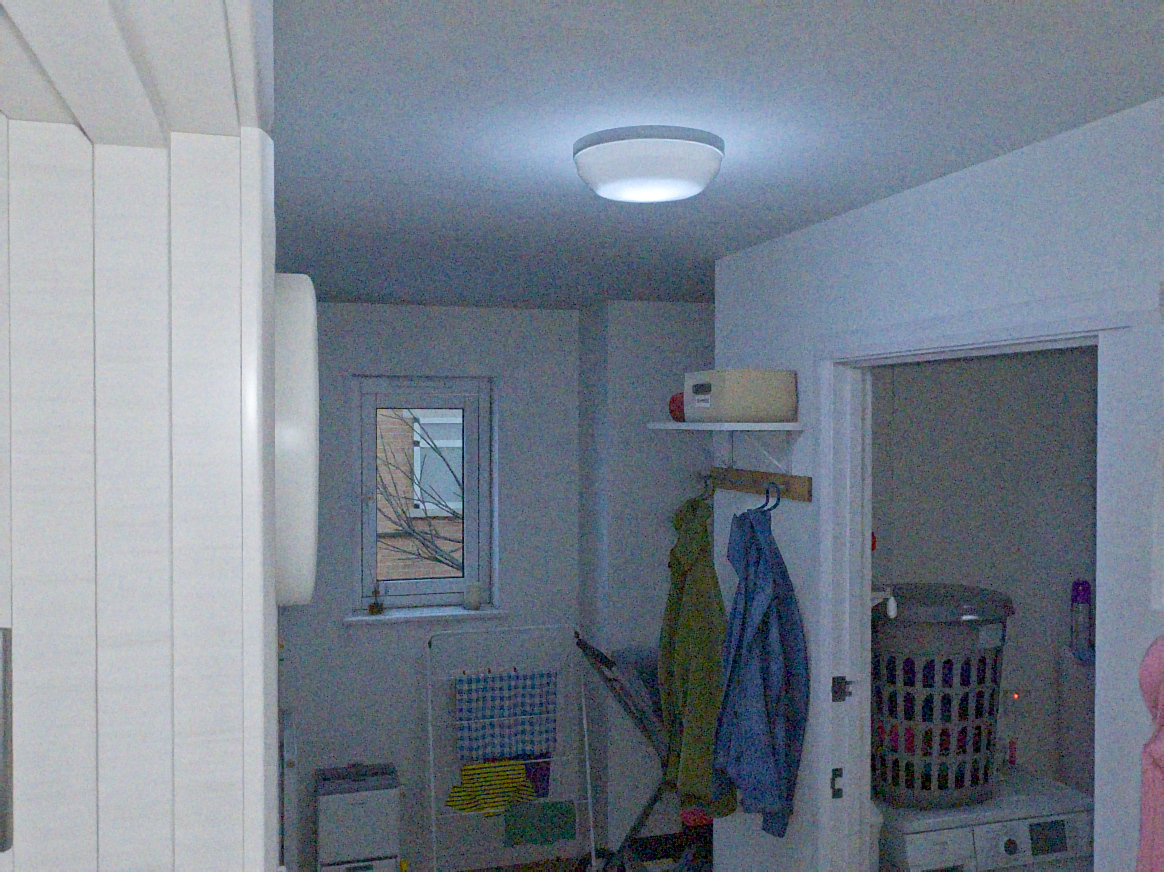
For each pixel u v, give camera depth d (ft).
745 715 7.985
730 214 7.566
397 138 5.533
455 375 13.676
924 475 10.046
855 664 7.724
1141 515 4.670
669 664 9.371
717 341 9.686
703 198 7.022
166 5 1.087
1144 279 4.915
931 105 4.950
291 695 13.137
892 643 8.636
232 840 1.597
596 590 13.400
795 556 8.241
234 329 1.587
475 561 14.311
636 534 13.041
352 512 13.821
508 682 12.769
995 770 9.581
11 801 1.505
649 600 13.104
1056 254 5.469
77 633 1.531
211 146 1.574
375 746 13.449
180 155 1.561
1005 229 5.851
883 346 6.962
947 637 8.515
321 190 6.784
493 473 14.161
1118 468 4.825
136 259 1.510
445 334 13.630
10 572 1.522
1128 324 4.970
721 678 9.129
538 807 12.546
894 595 8.803
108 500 1.504
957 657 8.560
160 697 1.528
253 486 1.617
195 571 1.576
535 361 13.984
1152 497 4.601
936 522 10.092
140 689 1.520
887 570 9.944
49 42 1.089
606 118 5.166
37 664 1.516
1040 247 5.584
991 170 5.964
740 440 9.213
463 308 13.693
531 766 13.383
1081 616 10.270
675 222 7.872
